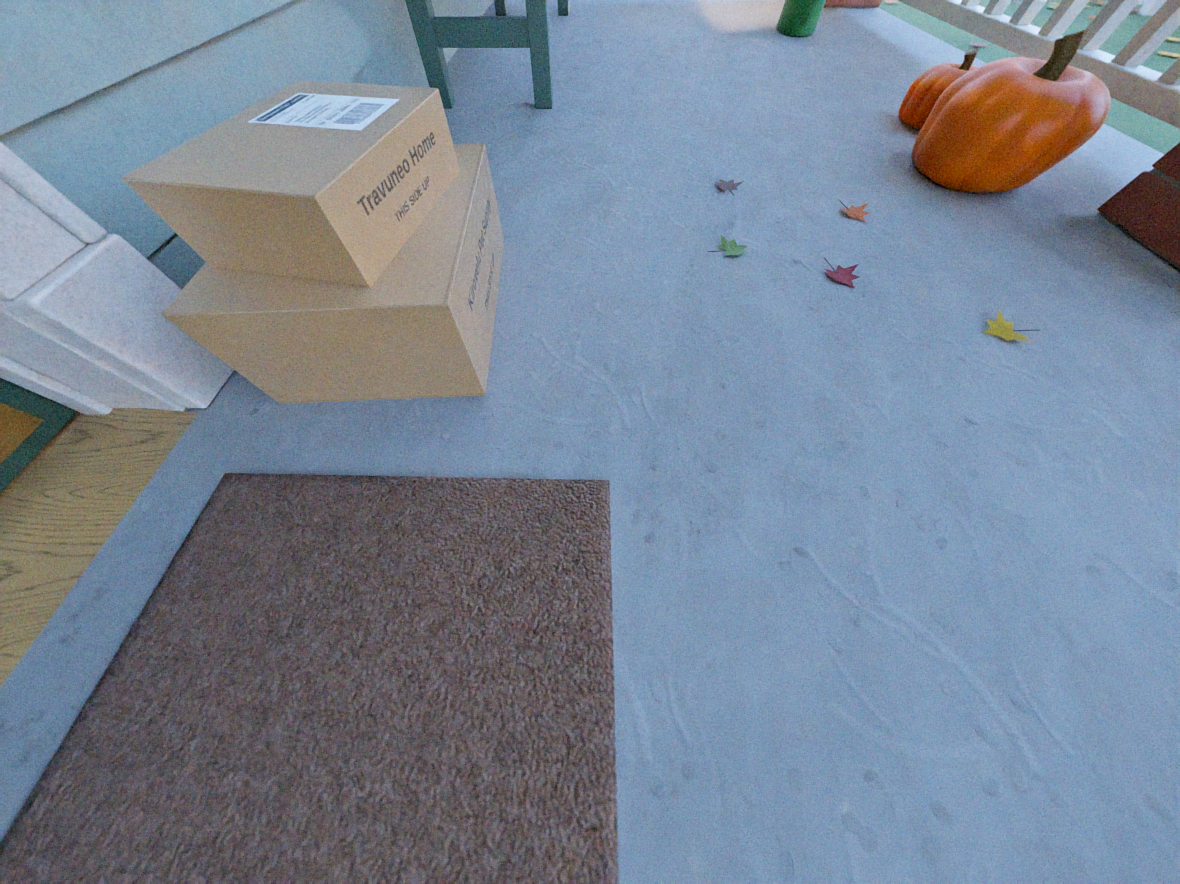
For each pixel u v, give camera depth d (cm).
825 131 89.9
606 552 34.5
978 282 57.5
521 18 85.4
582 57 125.1
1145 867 24.1
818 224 66.9
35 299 30.6
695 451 41.3
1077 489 38.6
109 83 36.1
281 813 25.1
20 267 30.5
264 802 25.4
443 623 31.3
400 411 44.5
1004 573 34.1
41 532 35.6
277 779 26.0
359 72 76.3
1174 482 39.0
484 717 27.9
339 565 34.0
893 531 36.3
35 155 31.9
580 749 26.8
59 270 32.5
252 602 32.3
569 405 44.9
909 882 23.8
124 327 36.4
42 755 27.4
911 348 49.8
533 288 57.3
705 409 44.5
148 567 34.7
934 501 37.9
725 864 24.3
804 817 25.5
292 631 31.1
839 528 36.5
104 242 35.0
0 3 29.7
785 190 73.9
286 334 35.3
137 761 26.6
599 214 69.2
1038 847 24.6
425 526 35.9
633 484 39.1
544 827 24.7
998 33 97.7
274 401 45.4
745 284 57.5
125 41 37.4
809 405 44.7
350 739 27.2
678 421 43.5
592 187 75.0
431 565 33.9
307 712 28.1
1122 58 75.5
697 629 31.7
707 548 35.5
